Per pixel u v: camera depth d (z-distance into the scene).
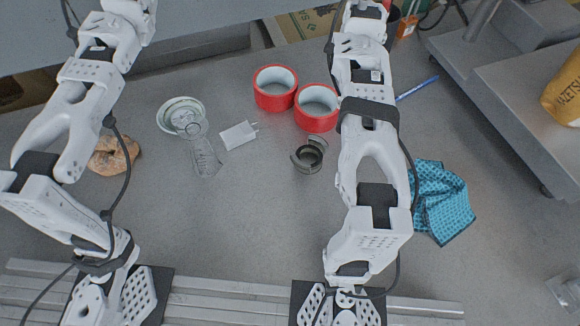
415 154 0.655
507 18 0.767
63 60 0.635
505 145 0.675
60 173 0.285
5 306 0.449
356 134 0.315
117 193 0.587
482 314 0.506
